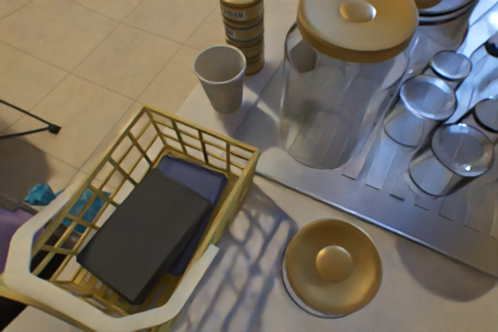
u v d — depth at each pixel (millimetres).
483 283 374
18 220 571
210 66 450
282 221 409
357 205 414
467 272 380
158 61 1728
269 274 381
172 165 415
